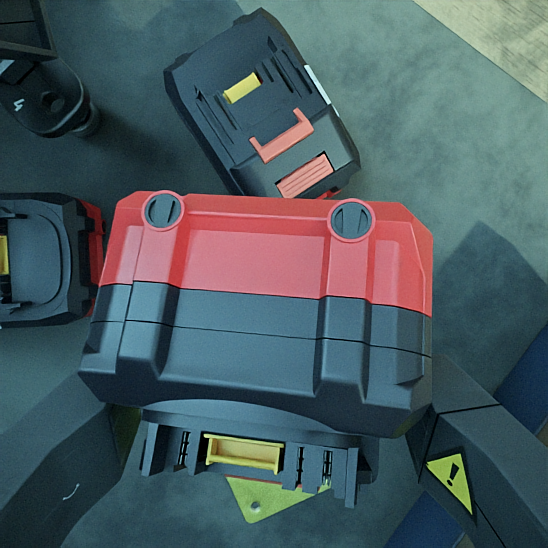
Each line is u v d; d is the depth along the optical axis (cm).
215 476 31.8
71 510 10.9
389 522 32.3
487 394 11.2
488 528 10.1
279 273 9.7
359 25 31.3
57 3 30.5
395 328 9.1
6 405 31.1
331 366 8.6
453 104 31.7
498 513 9.7
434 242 31.9
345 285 9.0
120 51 30.7
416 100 31.6
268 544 32.0
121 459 12.0
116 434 11.6
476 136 31.8
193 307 9.7
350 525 32.2
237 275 9.8
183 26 30.8
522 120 31.9
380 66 31.4
